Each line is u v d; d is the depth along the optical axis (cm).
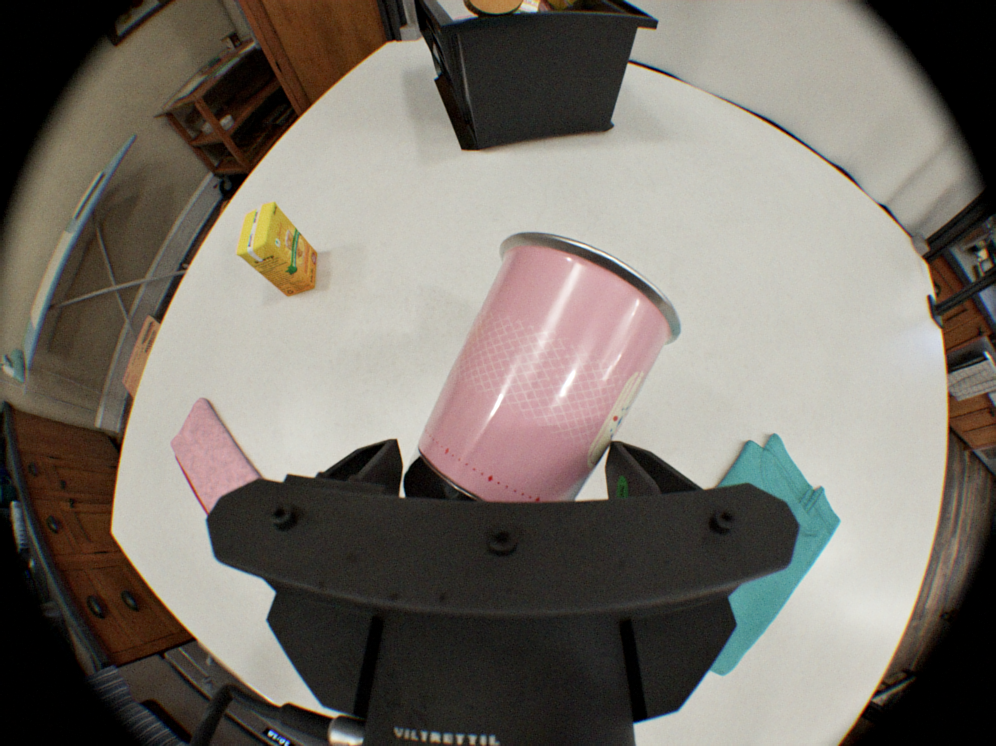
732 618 5.7
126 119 68.4
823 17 16.5
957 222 21.7
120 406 125.3
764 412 31.1
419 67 48.6
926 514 23.8
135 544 28.5
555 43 25.8
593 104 35.4
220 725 29.5
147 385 34.7
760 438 30.5
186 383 34.5
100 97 44.2
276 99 159.9
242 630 26.4
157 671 30.5
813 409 30.8
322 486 6.3
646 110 43.3
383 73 48.9
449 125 42.7
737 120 43.7
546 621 5.2
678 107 43.9
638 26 23.1
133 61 49.1
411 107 44.6
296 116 147.4
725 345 33.2
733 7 26.0
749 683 22.5
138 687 21.2
